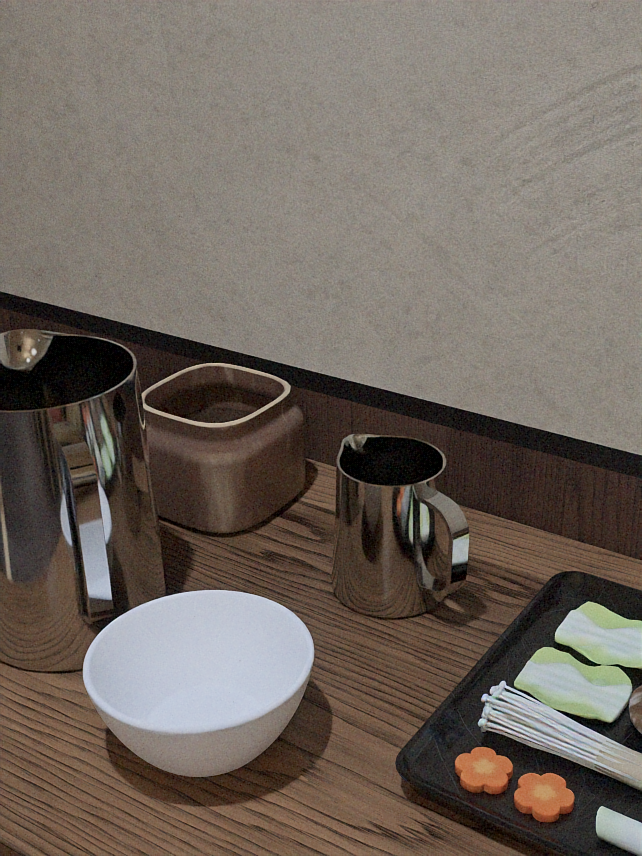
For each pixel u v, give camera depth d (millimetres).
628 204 787
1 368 807
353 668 777
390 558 805
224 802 668
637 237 793
